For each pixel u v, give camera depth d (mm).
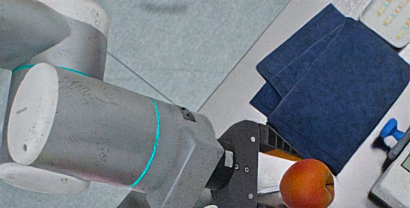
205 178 675
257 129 776
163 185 678
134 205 960
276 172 970
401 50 1006
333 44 975
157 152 657
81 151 618
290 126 964
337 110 958
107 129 623
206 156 660
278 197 963
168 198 671
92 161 630
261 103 985
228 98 990
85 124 610
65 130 602
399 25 1010
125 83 1936
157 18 1974
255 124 778
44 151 605
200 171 667
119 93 647
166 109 677
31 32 692
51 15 707
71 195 1875
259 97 987
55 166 626
